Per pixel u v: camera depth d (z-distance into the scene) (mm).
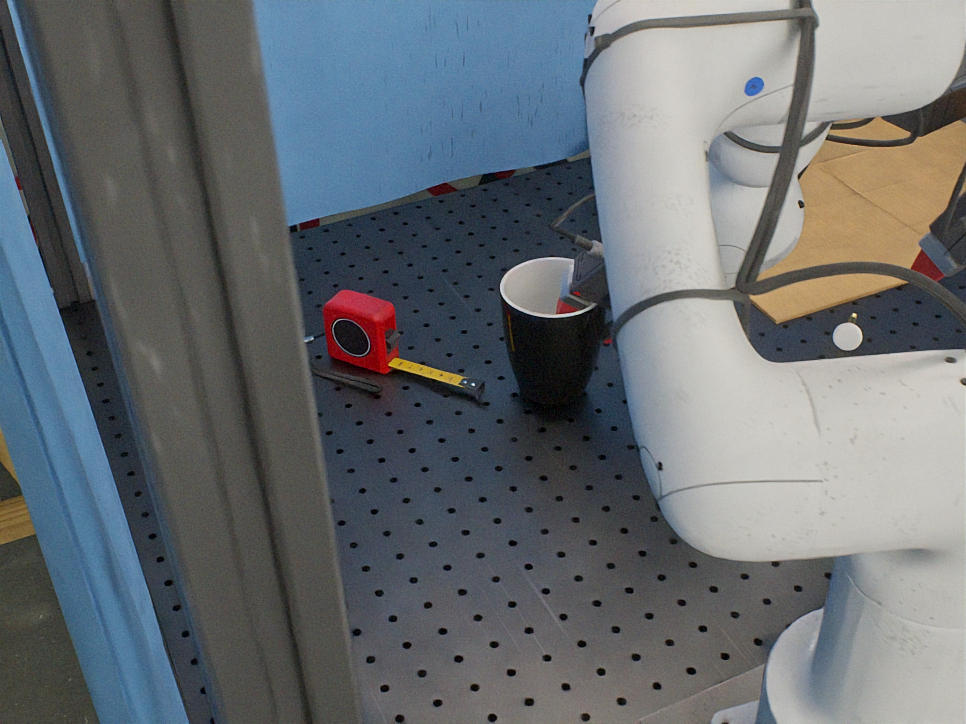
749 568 801
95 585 207
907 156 1262
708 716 664
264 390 198
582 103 1261
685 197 468
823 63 507
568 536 830
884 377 453
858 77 512
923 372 455
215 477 204
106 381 990
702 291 453
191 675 742
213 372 200
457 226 1179
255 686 239
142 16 162
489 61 1192
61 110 158
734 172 691
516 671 737
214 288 191
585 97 531
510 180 1253
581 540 826
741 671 732
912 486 439
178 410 193
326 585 232
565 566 807
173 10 158
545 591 794
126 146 164
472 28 1165
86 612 319
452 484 876
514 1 1163
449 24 1152
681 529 461
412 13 1123
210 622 223
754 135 663
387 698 724
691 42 493
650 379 460
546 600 783
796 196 750
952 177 1222
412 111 1182
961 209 681
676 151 474
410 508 857
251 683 238
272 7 1060
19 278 401
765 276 1083
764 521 440
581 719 713
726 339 451
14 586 1753
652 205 469
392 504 861
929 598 485
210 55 162
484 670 739
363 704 721
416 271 1114
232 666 233
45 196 1022
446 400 956
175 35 162
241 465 214
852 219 1160
